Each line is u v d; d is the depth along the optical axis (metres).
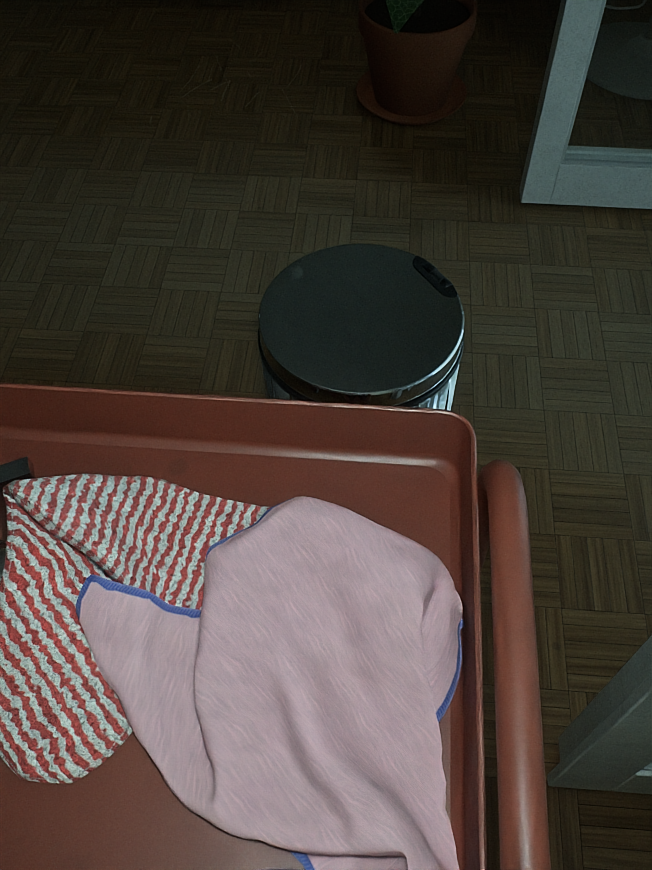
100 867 0.340
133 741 0.371
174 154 1.773
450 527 0.434
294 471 0.457
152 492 0.430
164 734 0.362
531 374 1.391
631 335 1.441
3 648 0.369
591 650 1.103
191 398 0.433
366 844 0.320
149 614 0.386
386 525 0.436
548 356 1.415
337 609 0.387
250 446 0.465
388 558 0.382
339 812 0.332
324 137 1.802
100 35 2.080
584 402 1.354
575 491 1.253
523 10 2.125
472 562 0.377
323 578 0.391
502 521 0.348
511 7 2.135
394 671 0.364
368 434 0.447
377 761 0.358
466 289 1.515
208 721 0.360
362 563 0.382
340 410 0.431
